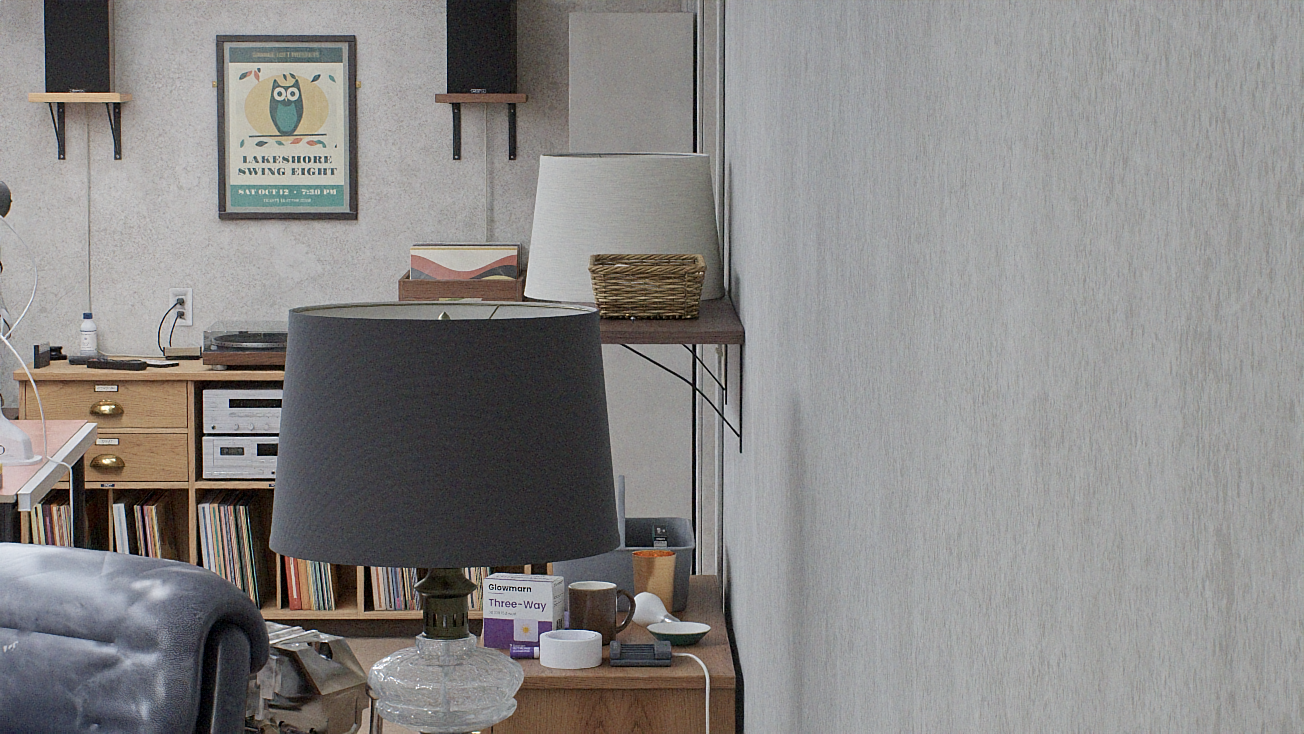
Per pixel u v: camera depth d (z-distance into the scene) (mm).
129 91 9918
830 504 3161
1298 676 1008
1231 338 1117
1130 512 1334
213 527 9649
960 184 1984
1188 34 1200
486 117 9920
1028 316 1660
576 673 5217
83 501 8995
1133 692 1326
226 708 4437
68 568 4501
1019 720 1697
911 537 2308
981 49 1871
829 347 3176
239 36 9886
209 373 9545
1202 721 1171
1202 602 1171
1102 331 1410
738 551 5452
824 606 3250
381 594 9675
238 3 9896
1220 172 1137
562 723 5218
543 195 5776
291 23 9904
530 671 5232
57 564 4519
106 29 9652
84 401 9572
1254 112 1077
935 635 2137
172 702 4350
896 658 2429
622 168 5686
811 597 3462
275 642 6720
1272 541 1047
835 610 3091
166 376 9544
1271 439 1049
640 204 5687
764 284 4526
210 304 9989
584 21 7585
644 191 5689
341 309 3886
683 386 7676
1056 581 1556
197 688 4371
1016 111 1710
